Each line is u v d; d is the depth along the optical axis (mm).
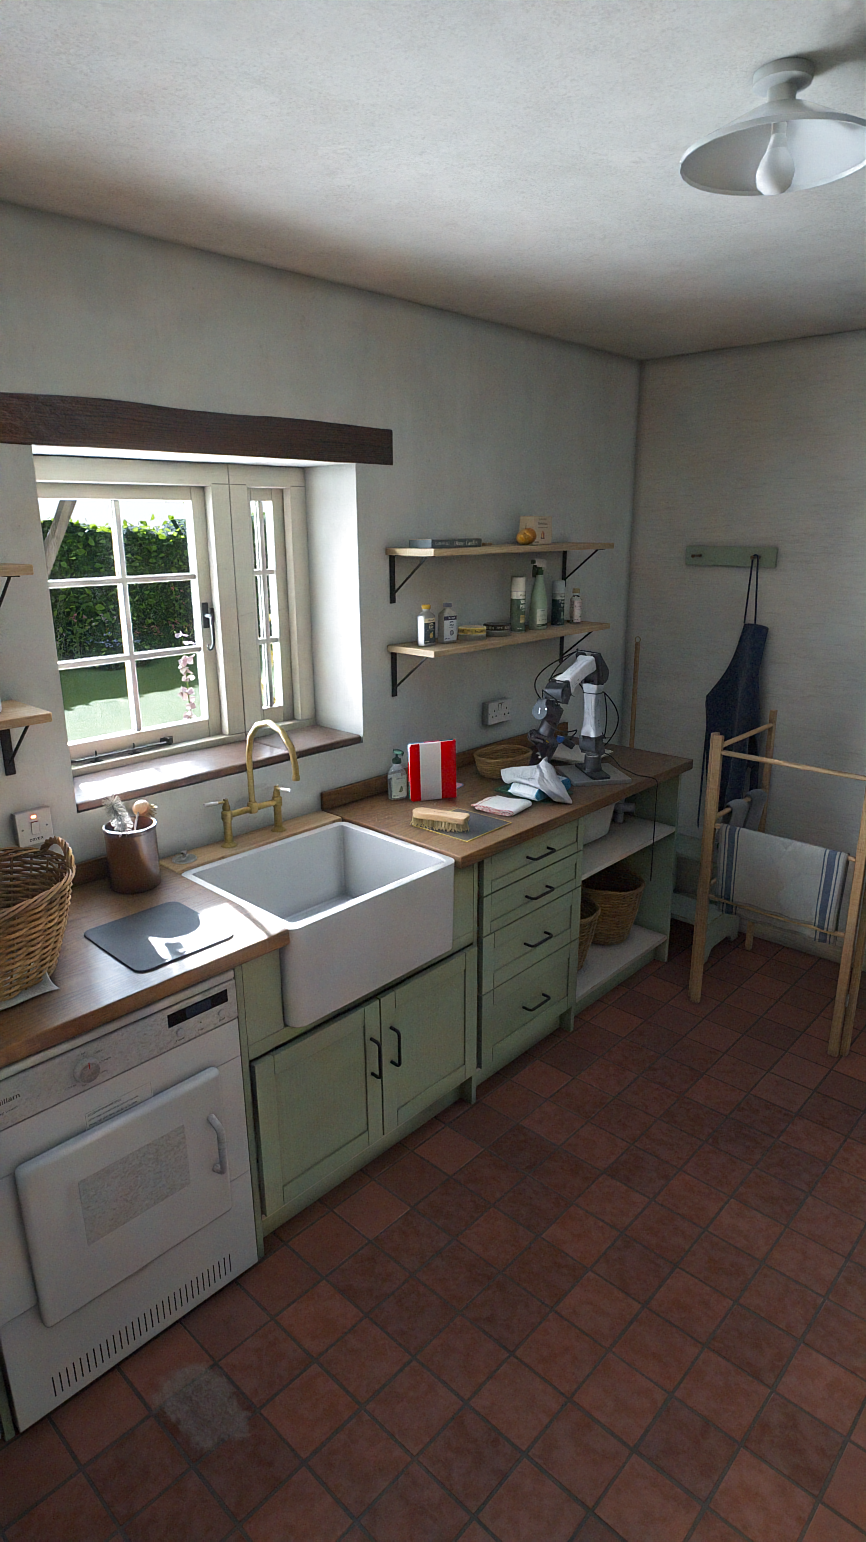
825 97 1413
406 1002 2436
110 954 1893
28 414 1964
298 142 1582
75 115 1463
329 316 2524
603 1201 2398
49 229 1926
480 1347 1969
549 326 3092
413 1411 1824
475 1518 1622
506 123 1511
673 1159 2556
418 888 2338
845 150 1378
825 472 3329
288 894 2635
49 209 1900
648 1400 1843
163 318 2159
